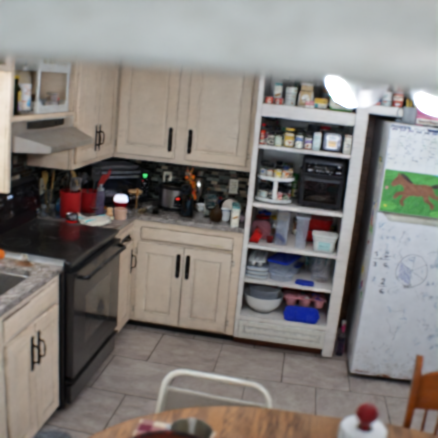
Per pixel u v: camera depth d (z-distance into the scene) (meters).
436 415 3.373
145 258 4.133
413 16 0.353
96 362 3.424
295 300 4.084
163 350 3.983
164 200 4.268
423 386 1.929
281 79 4.316
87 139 3.317
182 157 4.261
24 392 2.541
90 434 2.911
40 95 3.506
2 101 2.701
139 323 4.340
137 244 4.141
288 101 3.772
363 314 3.685
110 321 3.579
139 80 4.170
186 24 0.381
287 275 4.027
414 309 3.624
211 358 3.932
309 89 3.859
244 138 4.139
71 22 0.393
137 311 4.232
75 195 3.753
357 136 3.717
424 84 0.373
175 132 4.216
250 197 3.917
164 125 4.215
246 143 4.144
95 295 3.238
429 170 3.425
